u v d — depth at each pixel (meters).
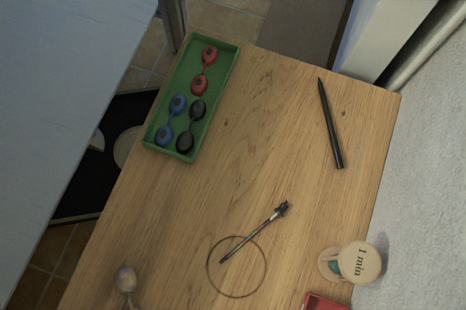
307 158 0.655
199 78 0.676
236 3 1.286
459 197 0.387
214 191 0.634
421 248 0.427
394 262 0.483
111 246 0.603
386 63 0.726
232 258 0.602
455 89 0.485
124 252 0.601
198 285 0.589
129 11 0.987
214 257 0.602
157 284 0.588
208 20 1.263
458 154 0.420
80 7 0.987
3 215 0.823
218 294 0.586
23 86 0.916
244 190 0.636
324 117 0.679
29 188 0.842
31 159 0.862
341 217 0.626
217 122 0.671
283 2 1.220
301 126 0.673
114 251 0.601
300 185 0.641
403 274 0.448
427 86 0.587
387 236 0.535
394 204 0.551
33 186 0.843
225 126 0.670
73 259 1.025
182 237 0.610
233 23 1.262
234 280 0.593
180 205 0.626
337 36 1.257
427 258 0.407
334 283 0.595
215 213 0.623
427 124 0.535
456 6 0.585
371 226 0.614
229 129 0.668
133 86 1.184
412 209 0.486
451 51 0.542
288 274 0.597
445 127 0.475
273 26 1.192
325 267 0.593
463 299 0.324
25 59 0.938
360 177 0.648
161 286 0.587
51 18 0.975
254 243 0.609
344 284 0.595
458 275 0.343
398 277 0.458
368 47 0.703
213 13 1.272
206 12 1.272
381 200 0.611
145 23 0.977
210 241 0.609
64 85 0.919
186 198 0.629
